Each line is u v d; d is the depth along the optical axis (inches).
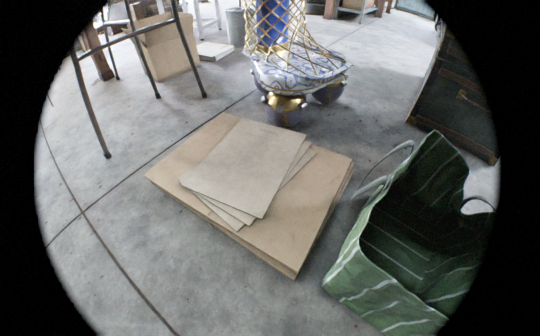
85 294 19.84
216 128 34.64
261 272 22.24
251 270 22.40
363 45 74.02
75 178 31.63
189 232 25.44
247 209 23.61
